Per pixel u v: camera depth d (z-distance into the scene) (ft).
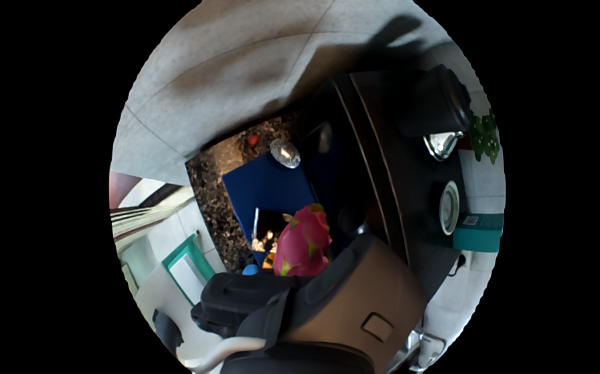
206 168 1.362
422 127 0.722
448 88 0.477
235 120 1.291
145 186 3.278
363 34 0.755
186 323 1.634
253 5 0.346
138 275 2.989
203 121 0.986
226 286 0.540
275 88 1.108
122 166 0.560
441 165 1.032
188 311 1.675
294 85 1.196
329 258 0.771
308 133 1.206
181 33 0.262
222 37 0.433
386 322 0.238
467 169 1.192
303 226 0.783
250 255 1.467
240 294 0.518
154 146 0.786
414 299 0.261
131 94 0.250
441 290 1.856
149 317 1.298
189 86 0.581
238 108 1.119
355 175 0.922
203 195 1.352
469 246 0.921
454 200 1.034
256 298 0.505
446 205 1.007
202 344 1.673
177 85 0.511
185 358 1.445
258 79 0.888
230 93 0.872
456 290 1.542
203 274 3.266
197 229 3.892
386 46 0.953
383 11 0.514
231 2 0.277
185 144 1.114
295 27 0.568
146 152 0.754
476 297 1.033
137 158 0.700
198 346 1.640
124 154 0.509
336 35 0.721
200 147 1.376
